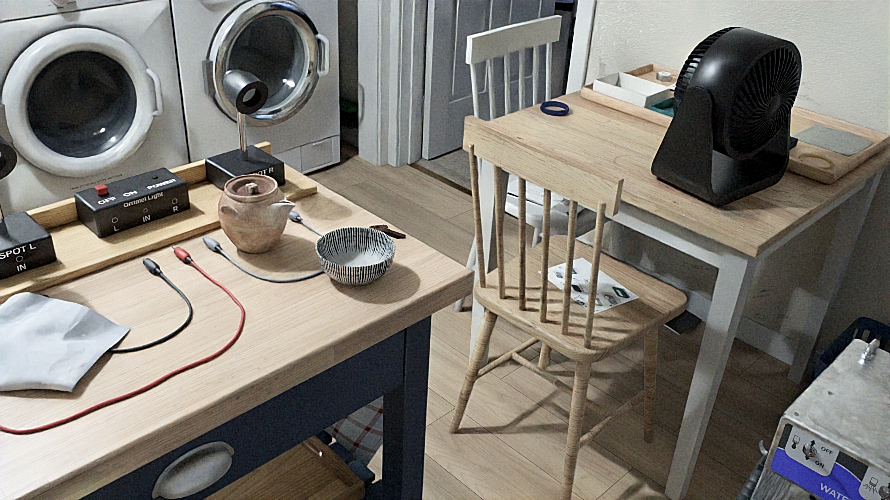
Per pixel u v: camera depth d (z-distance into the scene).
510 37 2.269
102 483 0.806
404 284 1.083
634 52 2.475
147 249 1.117
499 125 2.001
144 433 0.825
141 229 1.150
